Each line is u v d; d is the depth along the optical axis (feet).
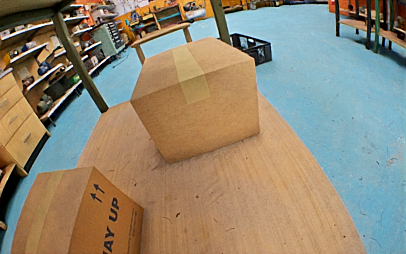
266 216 0.793
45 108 4.806
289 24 6.699
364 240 0.586
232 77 0.997
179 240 0.814
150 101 0.988
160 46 9.472
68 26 8.102
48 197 0.598
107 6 12.722
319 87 2.442
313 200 0.745
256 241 0.693
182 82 0.958
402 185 0.622
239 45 5.190
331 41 3.978
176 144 1.223
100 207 0.660
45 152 3.530
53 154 3.280
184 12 16.815
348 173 1.197
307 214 0.697
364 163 1.158
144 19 15.390
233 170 1.127
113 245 0.610
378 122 1.391
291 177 0.928
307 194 0.793
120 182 1.304
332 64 2.897
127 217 0.834
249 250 0.663
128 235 0.762
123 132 1.926
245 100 1.113
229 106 1.116
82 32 8.813
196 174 1.191
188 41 3.269
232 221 0.837
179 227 0.887
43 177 0.753
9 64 3.011
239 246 0.700
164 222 0.935
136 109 1.000
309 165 0.937
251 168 1.093
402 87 1.466
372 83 1.974
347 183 1.127
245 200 0.921
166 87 0.958
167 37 12.030
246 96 1.096
